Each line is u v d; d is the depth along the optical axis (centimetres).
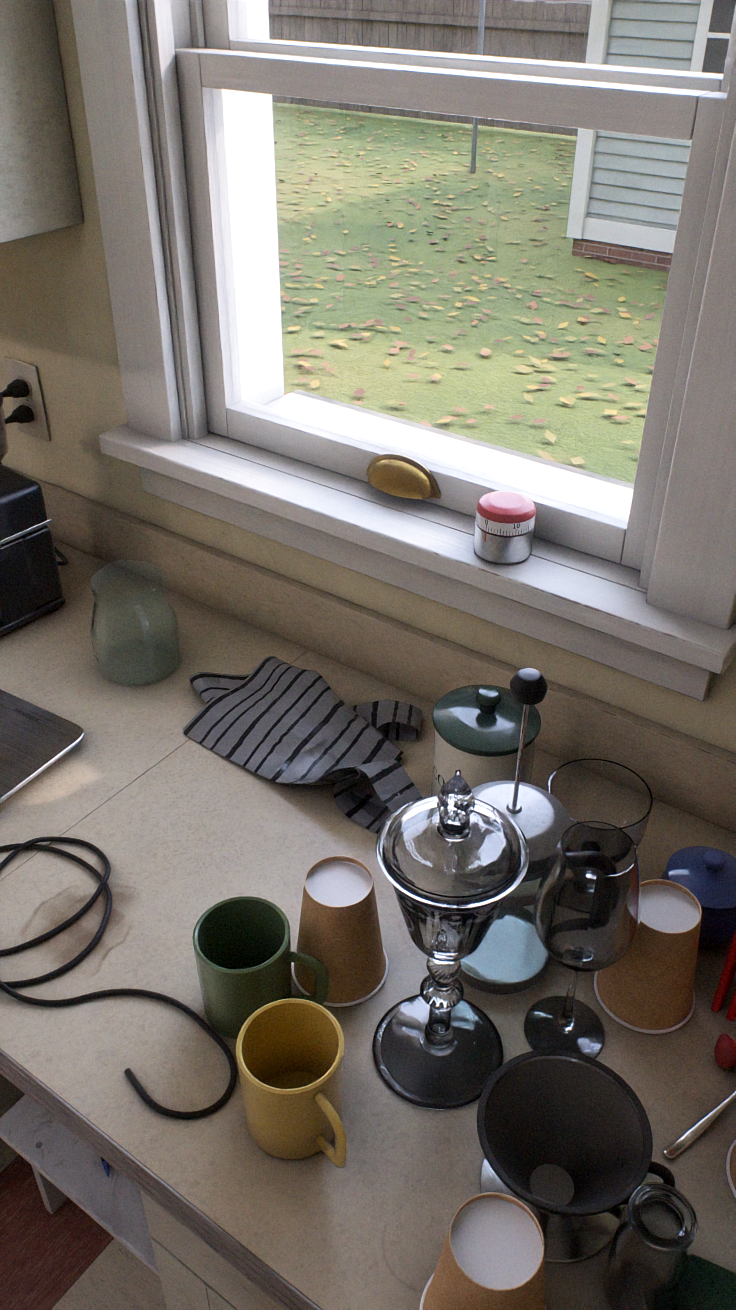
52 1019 91.5
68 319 138.5
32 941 97.7
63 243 132.2
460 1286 64.4
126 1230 140.5
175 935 99.1
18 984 93.9
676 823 111.9
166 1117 84.0
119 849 108.3
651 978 87.9
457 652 122.4
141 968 96.0
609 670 112.6
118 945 98.1
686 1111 84.7
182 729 124.4
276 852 108.0
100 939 98.7
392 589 126.3
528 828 85.5
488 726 102.9
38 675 133.2
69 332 139.7
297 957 86.7
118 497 150.4
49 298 138.8
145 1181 81.5
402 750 121.5
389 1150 81.9
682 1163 81.1
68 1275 159.1
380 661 131.0
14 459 161.7
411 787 111.2
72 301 136.4
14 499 132.9
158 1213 91.1
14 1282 158.2
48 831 110.3
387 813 112.7
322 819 112.1
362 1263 74.9
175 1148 81.9
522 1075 79.1
